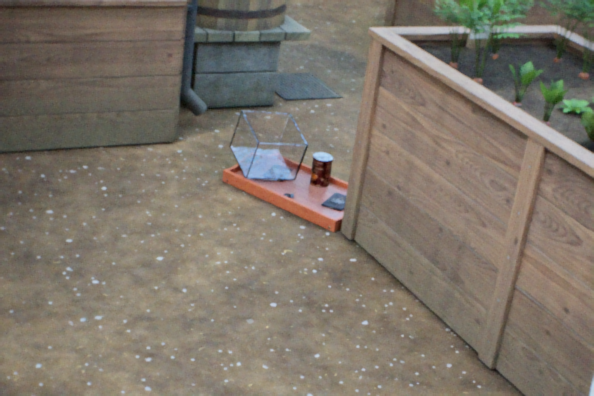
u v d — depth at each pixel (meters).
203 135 4.819
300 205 4.229
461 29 3.986
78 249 3.792
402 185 3.813
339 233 4.173
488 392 3.373
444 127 3.569
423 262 3.757
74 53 4.321
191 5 4.582
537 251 3.248
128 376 3.187
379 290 3.833
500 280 3.381
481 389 3.382
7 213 3.947
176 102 4.616
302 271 3.875
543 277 3.238
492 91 3.596
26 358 3.195
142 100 4.542
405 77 3.724
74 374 3.160
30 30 4.202
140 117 4.573
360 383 3.320
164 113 4.614
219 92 5.075
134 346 3.325
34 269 3.636
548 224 3.193
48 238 3.830
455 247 3.591
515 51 4.032
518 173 3.281
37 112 4.363
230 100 5.120
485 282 3.477
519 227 3.276
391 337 3.574
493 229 3.412
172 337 3.397
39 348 3.248
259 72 5.127
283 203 4.276
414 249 3.800
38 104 4.350
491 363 3.467
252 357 3.361
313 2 6.928
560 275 3.174
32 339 3.283
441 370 3.444
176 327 3.449
